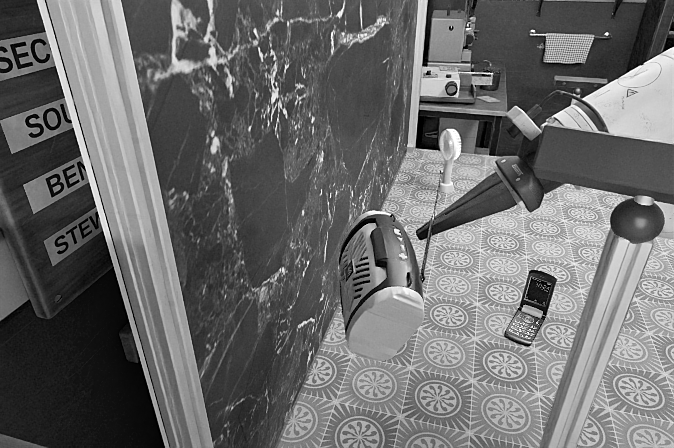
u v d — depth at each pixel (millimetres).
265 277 675
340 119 941
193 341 504
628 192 280
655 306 1142
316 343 1000
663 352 1013
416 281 591
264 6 557
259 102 579
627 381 946
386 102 1398
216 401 578
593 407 893
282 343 787
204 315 520
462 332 1065
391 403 901
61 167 416
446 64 2436
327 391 925
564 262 1300
